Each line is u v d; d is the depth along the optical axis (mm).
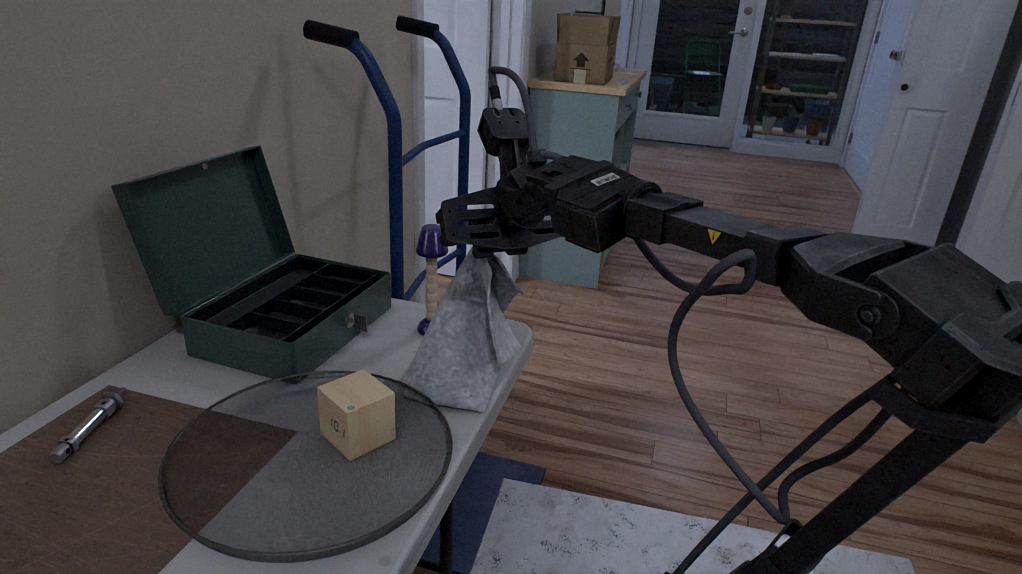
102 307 852
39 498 633
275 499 650
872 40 5082
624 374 2280
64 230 782
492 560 705
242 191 1003
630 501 1710
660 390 2199
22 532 595
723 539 749
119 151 838
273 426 752
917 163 3160
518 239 662
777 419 2080
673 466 1846
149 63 860
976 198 2022
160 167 906
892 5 4679
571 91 2618
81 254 809
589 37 2561
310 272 1063
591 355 2389
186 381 829
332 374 829
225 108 1011
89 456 691
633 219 477
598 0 4873
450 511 1090
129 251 879
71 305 807
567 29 2567
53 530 599
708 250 432
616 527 758
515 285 760
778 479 1818
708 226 428
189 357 881
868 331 326
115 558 574
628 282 3012
